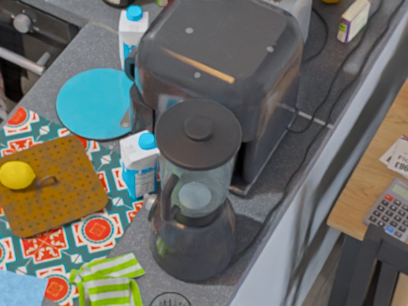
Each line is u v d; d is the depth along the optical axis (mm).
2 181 2077
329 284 3055
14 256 2028
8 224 2056
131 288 1993
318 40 2396
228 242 1958
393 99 2977
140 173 2043
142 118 2085
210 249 1929
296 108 2244
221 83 1914
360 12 2357
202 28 1984
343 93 2297
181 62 1939
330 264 3096
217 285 2006
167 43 1959
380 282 2203
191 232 1904
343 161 2595
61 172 2132
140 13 2223
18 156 2153
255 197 2131
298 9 2218
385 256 2108
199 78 1925
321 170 2345
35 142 2194
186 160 1727
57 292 1984
